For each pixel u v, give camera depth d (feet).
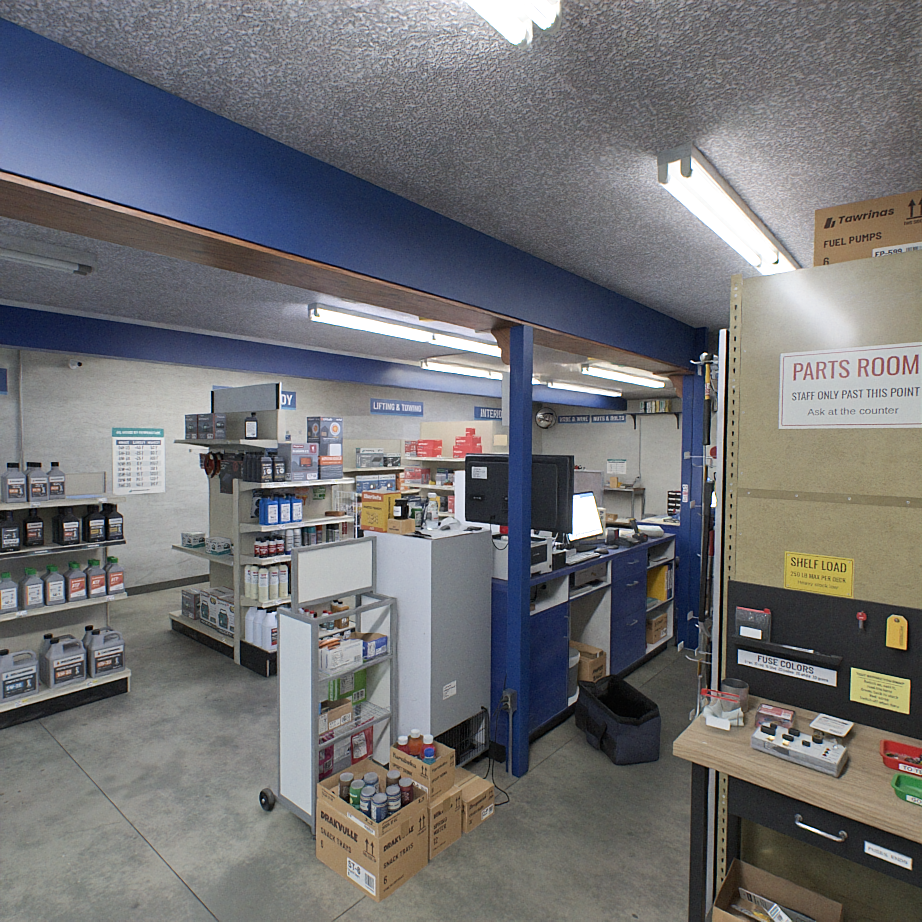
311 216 6.590
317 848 8.177
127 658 15.603
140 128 5.203
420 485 24.522
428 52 4.807
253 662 14.747
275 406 16.362
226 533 18.196
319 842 8.145
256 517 15.402
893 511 5.954
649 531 15.885
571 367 24.908
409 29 4.540
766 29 4.512
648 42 4.668
